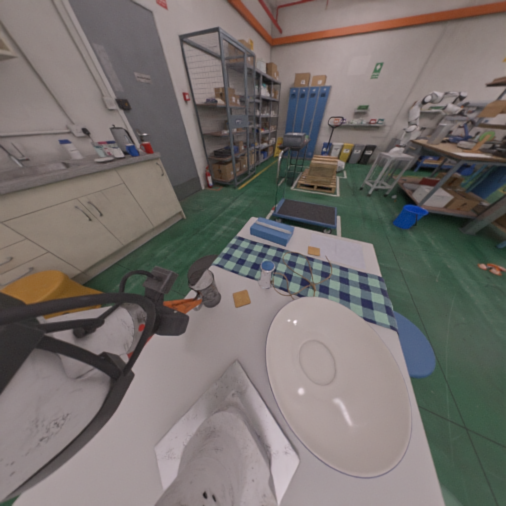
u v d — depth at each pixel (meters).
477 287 1.341
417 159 4.168
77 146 1.387
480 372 0.898
